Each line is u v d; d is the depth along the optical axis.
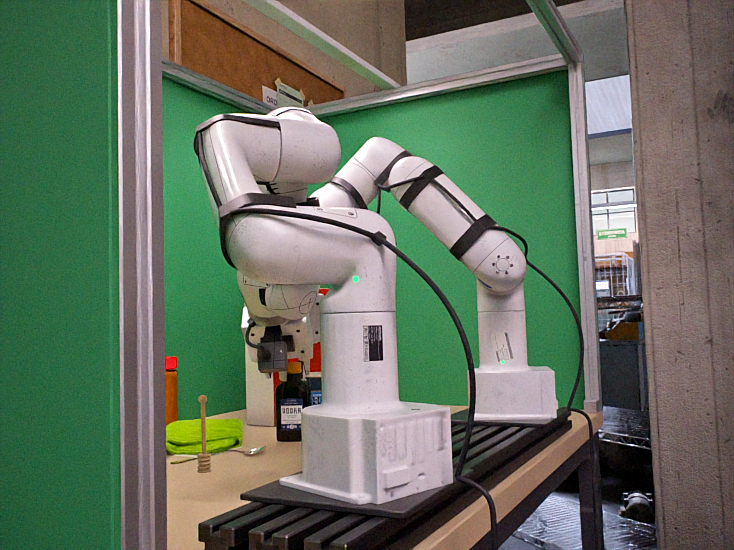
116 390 0.319
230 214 0.652
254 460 1.053
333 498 0.632
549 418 1.074
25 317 0.348
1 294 0.358
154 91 0.352
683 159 1.414
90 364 0.324
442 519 0.686
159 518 0.338
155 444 0.338
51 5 0.349
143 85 0.350
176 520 0.740
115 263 0.323
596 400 1.438
